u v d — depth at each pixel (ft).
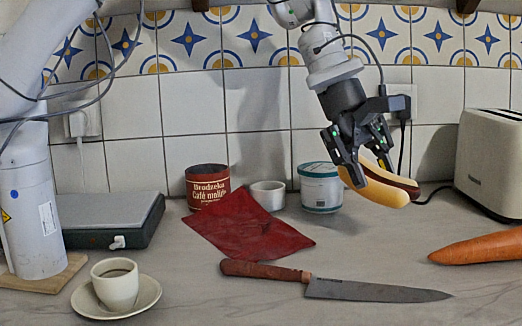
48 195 1.885
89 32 2.885
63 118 2.919
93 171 3.141
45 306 1.715
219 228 2.606
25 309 1.674
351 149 2.186
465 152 2.844
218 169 3.043
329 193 2.754
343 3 2.968
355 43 3.039
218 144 3.160
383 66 3.091
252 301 1.806
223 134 3.145
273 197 2.839
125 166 3.149
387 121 3.196
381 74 2.055
